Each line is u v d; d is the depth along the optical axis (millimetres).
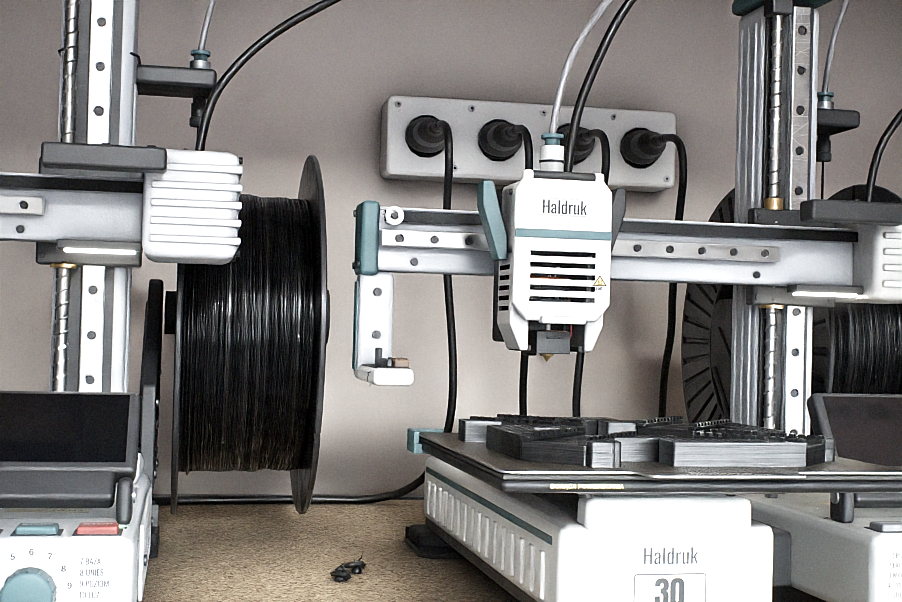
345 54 1159
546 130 1149
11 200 676
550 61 1195
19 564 530
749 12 827
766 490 535
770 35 795
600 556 567
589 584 566
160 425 1123
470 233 718
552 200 672
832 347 837
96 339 710
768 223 784
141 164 656
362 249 711
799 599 718
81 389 708
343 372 1154
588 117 1157
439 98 1133
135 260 712
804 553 668
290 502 1043
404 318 1165
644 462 560
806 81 793
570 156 720
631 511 570
